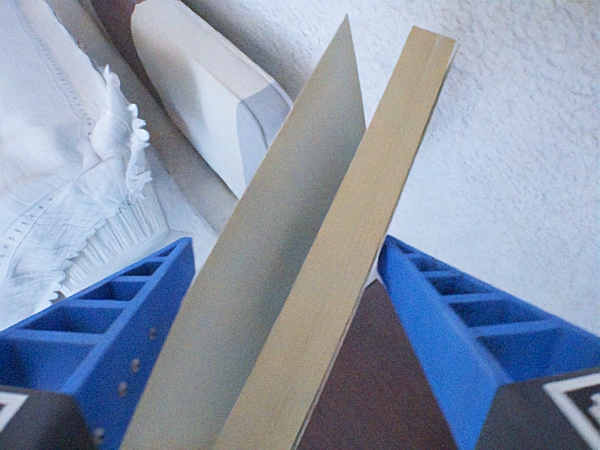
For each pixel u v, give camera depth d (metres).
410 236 0.413
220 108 0.347
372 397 0.415
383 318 0.453
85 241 0.373
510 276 0.302
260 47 0.429
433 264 0.104
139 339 0.078
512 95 0.202
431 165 0.308
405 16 0.231
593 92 0.157
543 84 0.180
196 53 0.347
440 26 0.214
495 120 0.224
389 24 0.248
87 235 0.369
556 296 0.264
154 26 0.380
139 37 0.409
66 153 0.284
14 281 0.328
